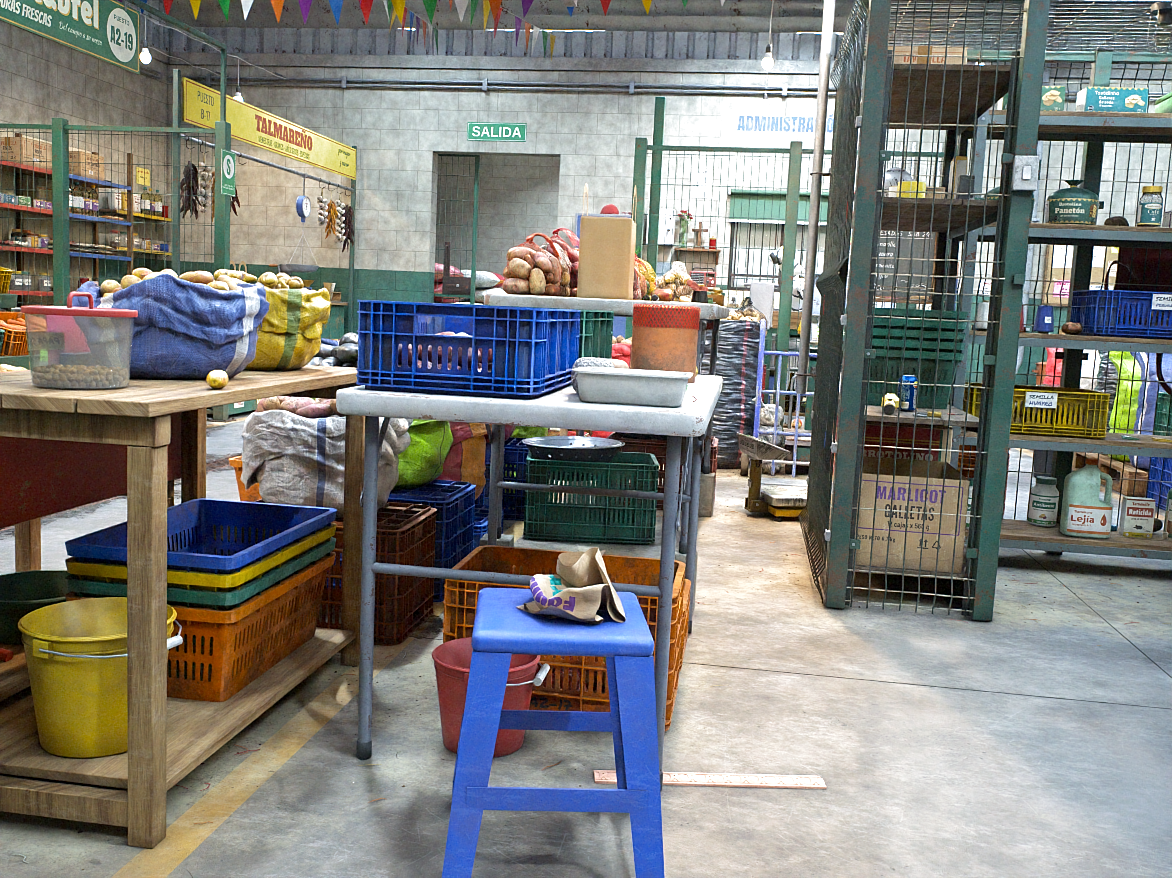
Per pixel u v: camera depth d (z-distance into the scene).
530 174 17.853
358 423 2.617
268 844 1.802
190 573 2.104
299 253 11.108
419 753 2.192
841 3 10.089
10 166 8.414
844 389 3.346
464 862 1.638
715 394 2.447
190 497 2.705
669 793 2.064
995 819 2.020
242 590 2.131
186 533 2.585
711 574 3.815
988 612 3.351
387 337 2.036
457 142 10.735
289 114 10.967
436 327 2.515
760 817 1.983
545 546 4.133
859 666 2.877
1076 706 2.649
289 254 11.126
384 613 2.852
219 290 2.053
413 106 10.764
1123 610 3.589
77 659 1.833
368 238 10.979
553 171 17.790
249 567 2.168
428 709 2.430
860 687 2.712
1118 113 3.857
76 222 9.740
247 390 1.970
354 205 10.884
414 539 2.945
